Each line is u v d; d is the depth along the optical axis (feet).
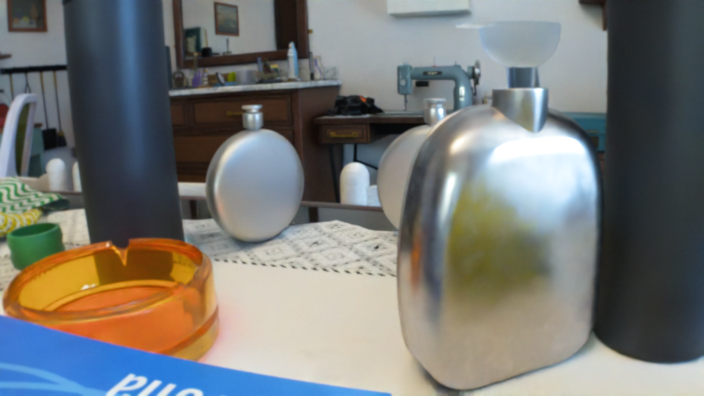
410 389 0.683
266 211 1.322
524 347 0.668
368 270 1.129
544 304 0.658
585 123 6.140
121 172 1.030
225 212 1.233
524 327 0.657
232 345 0.822
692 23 0.553
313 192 7.635
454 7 7.134
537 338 0.672
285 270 1.151
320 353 0.790
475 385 0.657
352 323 0.887
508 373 0.671
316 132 7.650
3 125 7.756
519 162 0.600
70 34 0.971
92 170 1.028
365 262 1.177
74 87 0.998
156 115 1.064
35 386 0.310
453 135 0.601
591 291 0.689
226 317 0.925
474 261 0.609
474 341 0.636
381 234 1.376
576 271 0.668
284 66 8.772
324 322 0.895
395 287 1.032
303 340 0.833
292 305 0.969
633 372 0.663
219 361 0.773
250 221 1.288
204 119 7.624
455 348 0.630
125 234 1.060
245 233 1.285
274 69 8.372
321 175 7.907
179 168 8.006
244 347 0.815
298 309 0.950
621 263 0.696
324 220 1.554
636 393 0.614
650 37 0.596
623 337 0.703
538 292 0.648
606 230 0.731
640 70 0.620
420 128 1.200
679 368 0.652
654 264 0.649
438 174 0.595
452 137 0.600
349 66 8.386
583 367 0.694
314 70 8.109
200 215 1.676
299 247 1.300
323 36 8.407
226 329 0.879
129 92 1.006
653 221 0.641
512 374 0.674
